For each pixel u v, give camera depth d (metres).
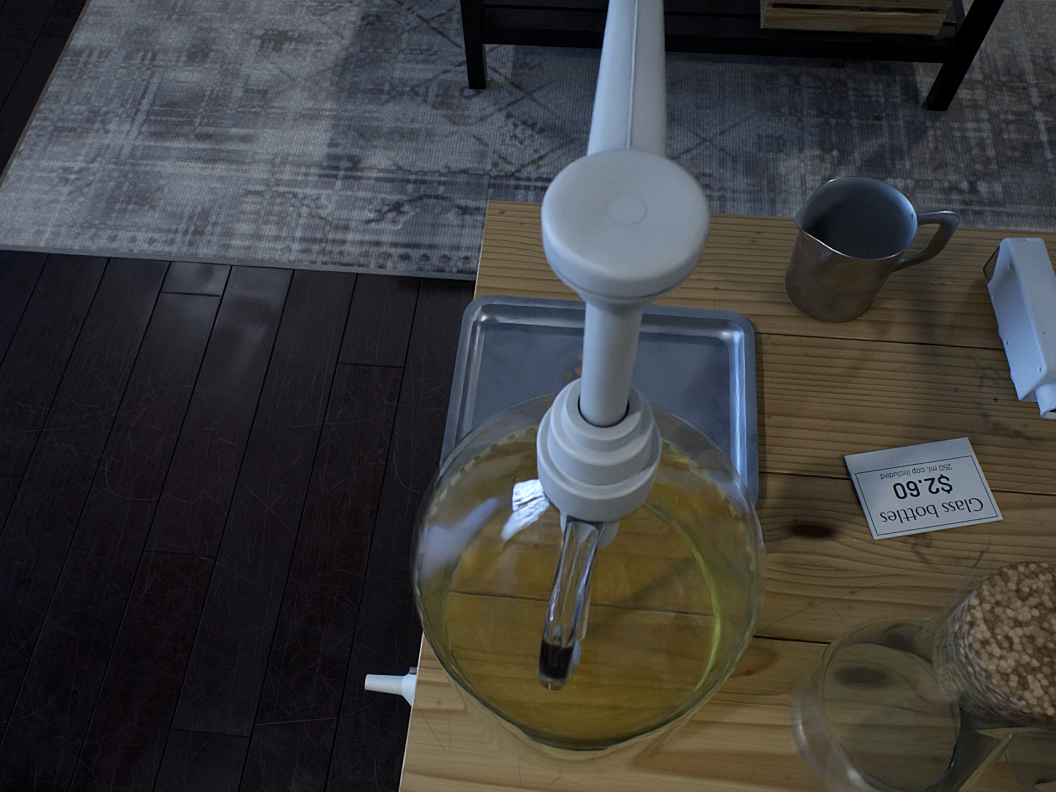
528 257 0.711
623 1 0.242
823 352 0.660
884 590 0.574
